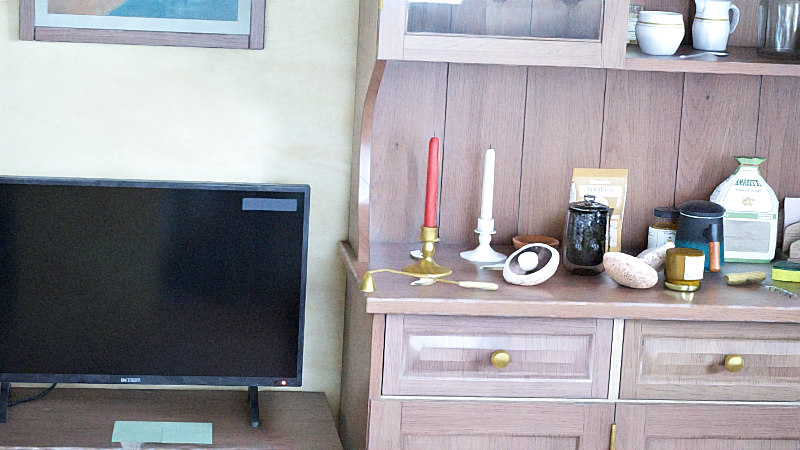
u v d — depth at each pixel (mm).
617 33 3568
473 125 3892
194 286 3689
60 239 3641
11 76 3772
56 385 3900
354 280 3615
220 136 3845
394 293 3476
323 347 3953
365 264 3700
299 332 3733
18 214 3622
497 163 3913
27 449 3489
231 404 3814
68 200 3629
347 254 3783
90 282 3663
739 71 3630
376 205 3898
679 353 3563
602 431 3553
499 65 3875
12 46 3762
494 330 3510
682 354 3564
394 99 3862
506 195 3928
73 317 3672
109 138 3819
